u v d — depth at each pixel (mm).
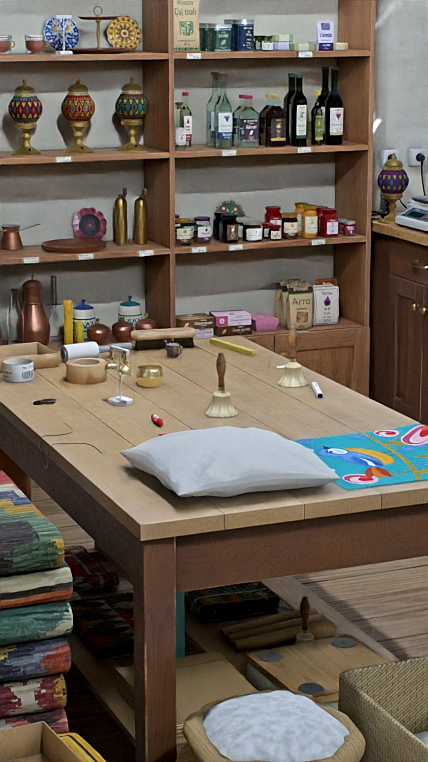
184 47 6257
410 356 6580
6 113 6269
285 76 6682
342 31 6684
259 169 6729
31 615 3167
